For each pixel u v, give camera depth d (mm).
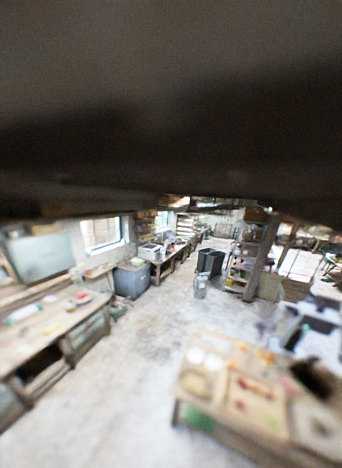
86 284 2376
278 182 977
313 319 1456
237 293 3341
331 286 3866
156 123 323
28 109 388
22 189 555
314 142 247
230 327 2441
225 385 1135
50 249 1565
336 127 233
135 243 3263
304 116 241
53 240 1567
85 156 419
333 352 2129
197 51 208
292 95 237
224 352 1369
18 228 1393
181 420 1311
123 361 1854
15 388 1221
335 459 770
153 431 1319
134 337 2172
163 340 2154
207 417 1335
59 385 1591
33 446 1206
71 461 1150
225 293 3315
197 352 1353
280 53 204
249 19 168
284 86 237
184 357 1295
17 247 1324
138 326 2357
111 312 2323
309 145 250
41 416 1367
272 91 244
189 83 267
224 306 2911
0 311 1496
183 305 2871
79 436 1269
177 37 191
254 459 1135
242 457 1214
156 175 387
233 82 259
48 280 1828
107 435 1283
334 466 798
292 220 2601
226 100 268
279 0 150
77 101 343
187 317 2591
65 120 402
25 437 1247
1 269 1435
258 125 265
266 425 949
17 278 1470
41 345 1285
